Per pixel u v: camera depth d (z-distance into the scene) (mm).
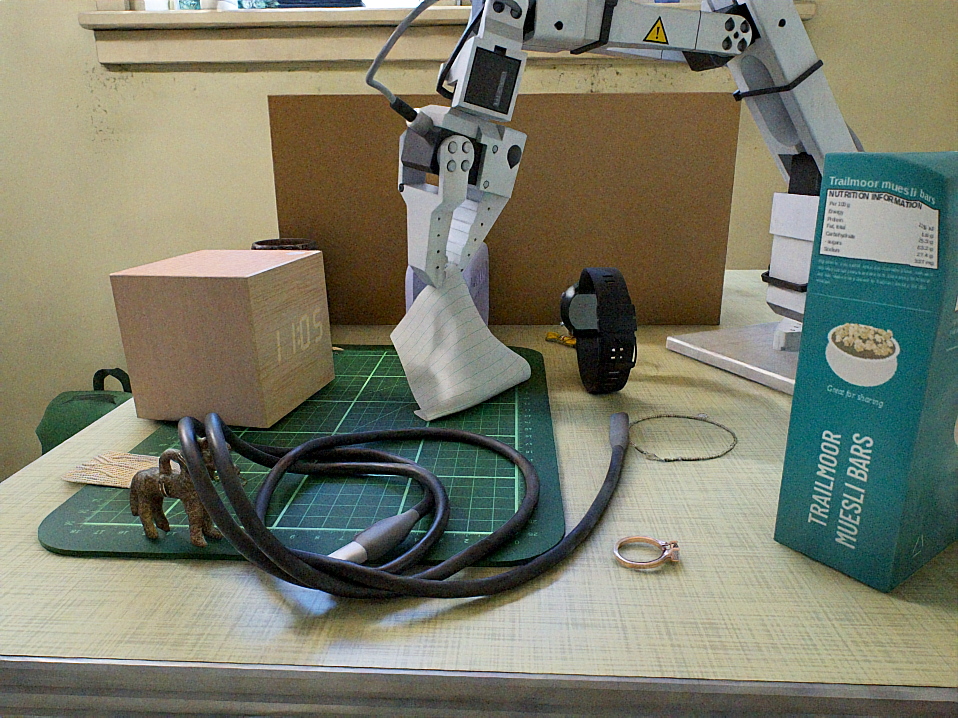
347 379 471
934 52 1272
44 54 1353
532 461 346
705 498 314
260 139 1378
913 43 1270
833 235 239
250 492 316
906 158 218
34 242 1463
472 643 223
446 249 434
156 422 405
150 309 378
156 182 1413
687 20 391
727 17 395
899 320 226
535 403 425
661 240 600
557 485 321
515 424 393
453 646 221
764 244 1387
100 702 218
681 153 579
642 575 258
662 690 206
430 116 386
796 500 268
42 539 278
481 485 321
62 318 1509
